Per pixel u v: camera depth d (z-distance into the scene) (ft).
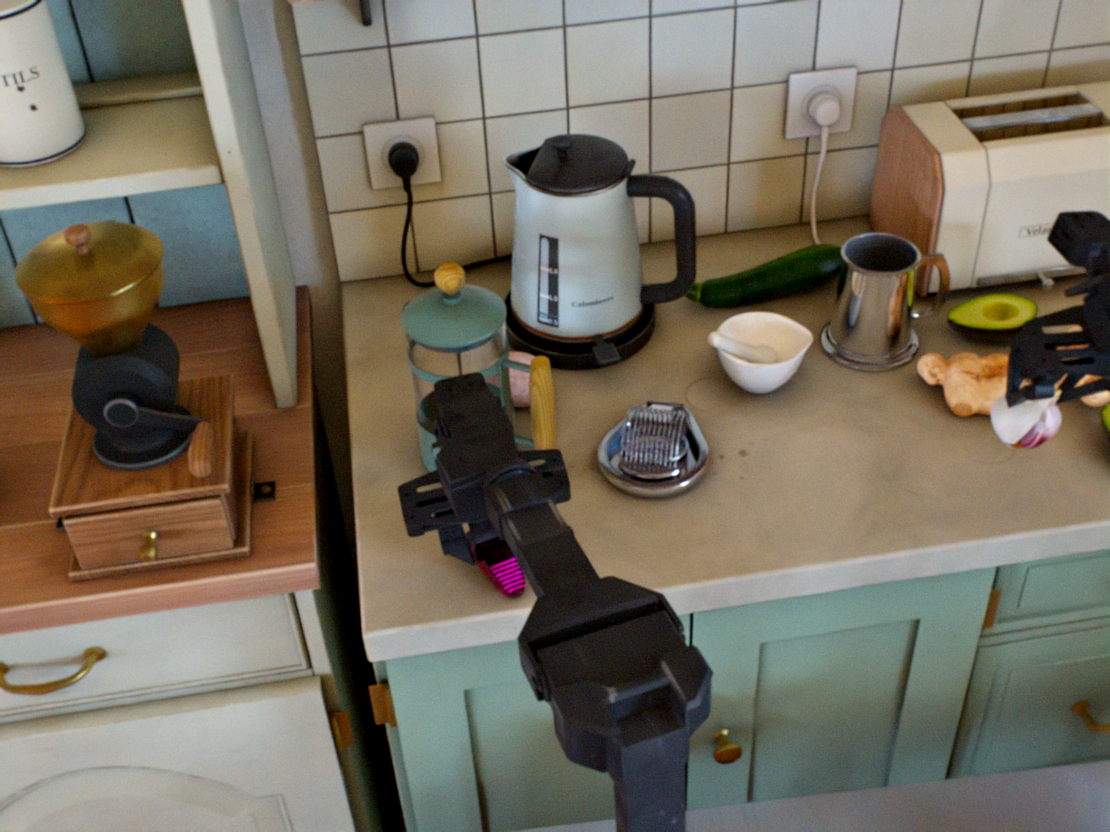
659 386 4.732
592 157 4.549
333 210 5.158
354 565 6.495
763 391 4.625
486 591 3.997
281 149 5.048
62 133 4.195
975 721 4.904
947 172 4.708
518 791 4.651
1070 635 4.661
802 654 4.412
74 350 5.105
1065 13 5.111
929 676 4.560
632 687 2.559
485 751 4.478
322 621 4.571
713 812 4.013
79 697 4.555
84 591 4.089
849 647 4.427
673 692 2.560
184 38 4.627
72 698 4.552
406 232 5.136
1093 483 4.221
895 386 4.660
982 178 4.720
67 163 4.199
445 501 3.750
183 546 4.100
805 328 4.635
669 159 5.247
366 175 5.085
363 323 5.142
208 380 4.401
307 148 5.062
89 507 3.957
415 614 3.939
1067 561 4.405
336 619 5.130
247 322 5.191
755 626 4.248
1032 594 4.483
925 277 4.935
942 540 4.060
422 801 4.563
